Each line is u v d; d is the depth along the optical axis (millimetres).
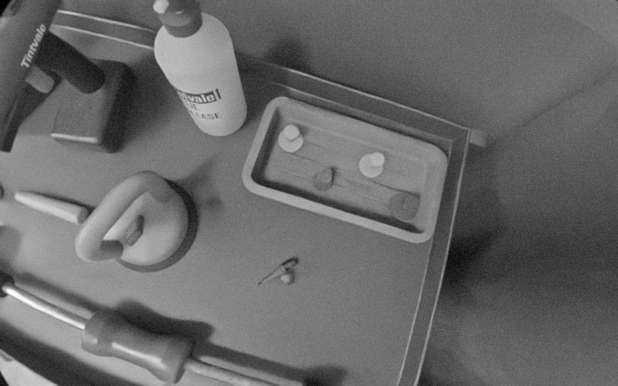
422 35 331
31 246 342
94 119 338
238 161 390
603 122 260
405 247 388
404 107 384
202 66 256
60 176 364
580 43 264
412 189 401
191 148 388
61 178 364
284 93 416
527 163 369
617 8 205
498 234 419
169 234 333
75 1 425
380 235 388
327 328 359
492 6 267
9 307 323
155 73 405
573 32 257
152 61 408
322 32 374
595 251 237
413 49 356
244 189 383
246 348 345
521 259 323
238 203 379
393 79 421
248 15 379
